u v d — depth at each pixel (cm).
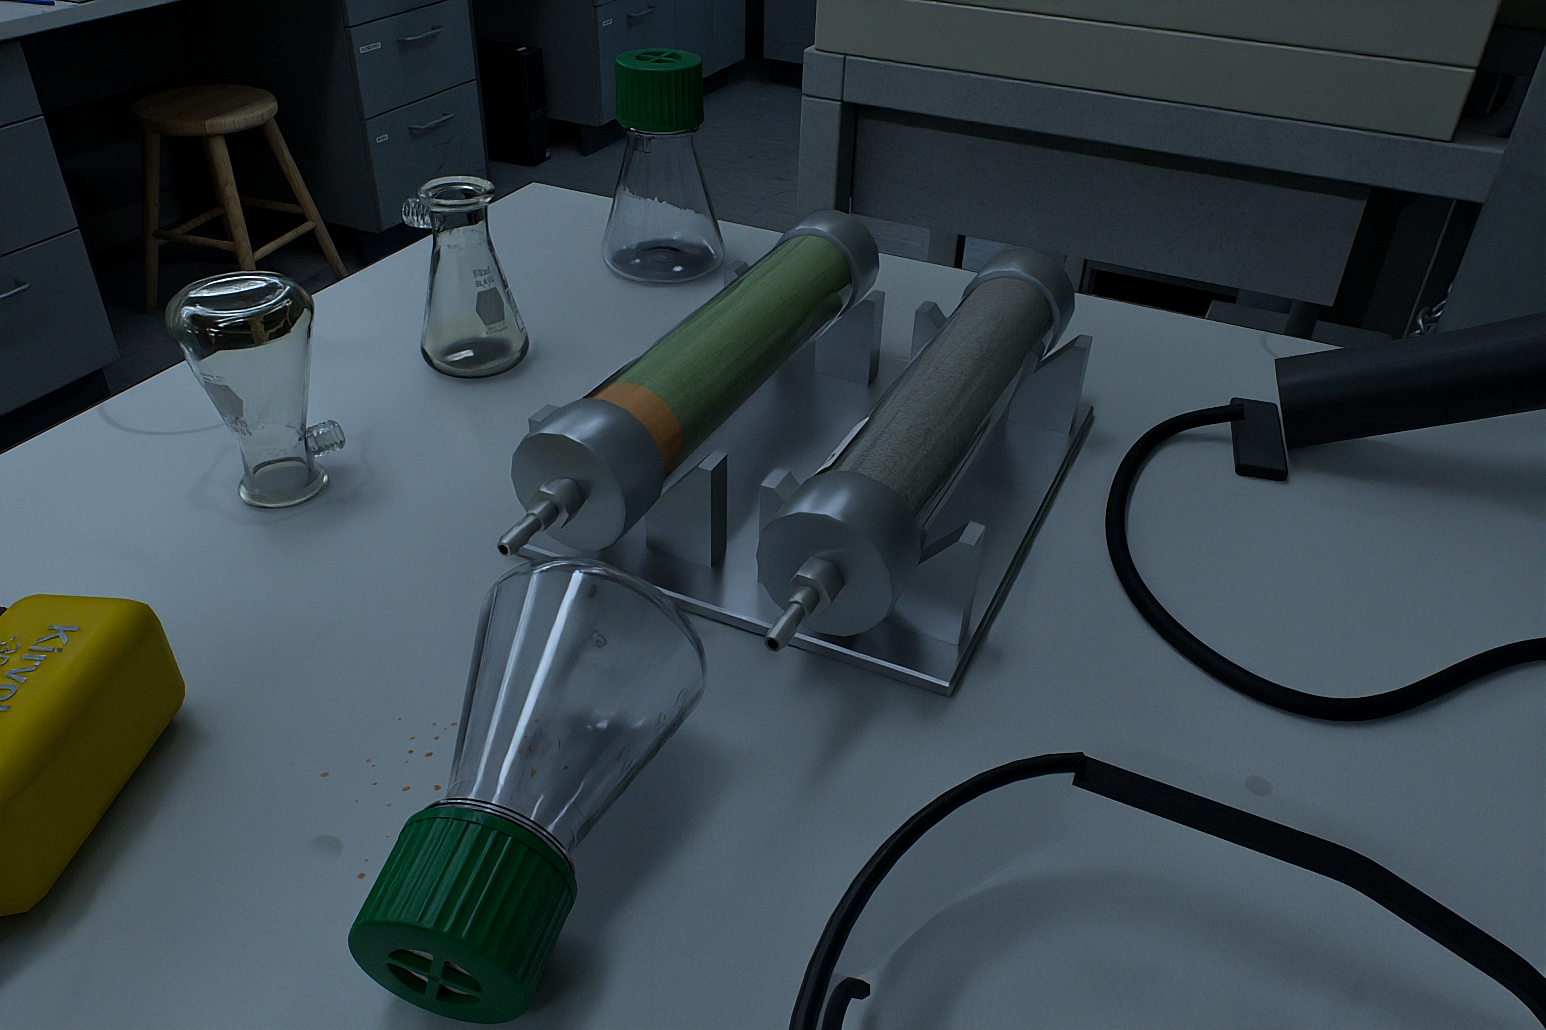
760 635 39.3
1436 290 229.8
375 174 279.1
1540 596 42.2
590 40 348.6
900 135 108.4
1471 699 37.7
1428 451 50.3
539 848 26.9
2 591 40.0
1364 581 42.6
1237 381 55.0
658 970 28.9
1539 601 42.0
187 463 46.8
